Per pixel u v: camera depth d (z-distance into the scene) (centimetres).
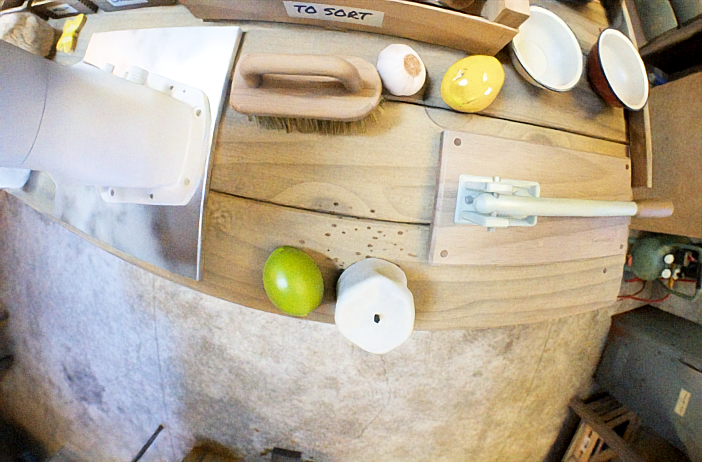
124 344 83.3
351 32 30.0
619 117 30.2
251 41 29.4
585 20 32.8
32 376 65.5
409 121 28.5
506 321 25.0
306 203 26.6
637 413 51.9
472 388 89.8
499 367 92.2
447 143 26.3
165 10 29.9
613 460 56.3
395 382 90.3
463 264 24.3
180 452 70.6
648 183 25.1
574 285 25.8
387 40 30.0
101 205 23.7
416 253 26.2
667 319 74.4
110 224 23.4
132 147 18.4
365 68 23.6
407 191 27.3
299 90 23.0
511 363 92.6
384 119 28.4
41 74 11.6
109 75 18.5
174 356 85.7
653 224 52.3
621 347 79.5
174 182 23.6
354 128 28.1
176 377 83.0
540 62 30.3
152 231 23.8
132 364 81.2
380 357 92.7
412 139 28.2
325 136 27.9
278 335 92.6
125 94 18.5
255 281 24.9
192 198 24.8
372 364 91.9
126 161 18.1
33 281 81.7
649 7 86.9
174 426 75.0
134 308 88.6
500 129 28.8
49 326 77.3
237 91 22.8
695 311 65.1
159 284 92.6
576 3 33.3
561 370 90.9
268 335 92.3
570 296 25.6
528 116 29.3
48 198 24.1
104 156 16.7
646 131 26.4
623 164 26.9
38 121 11.4
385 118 28.5
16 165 10.6
